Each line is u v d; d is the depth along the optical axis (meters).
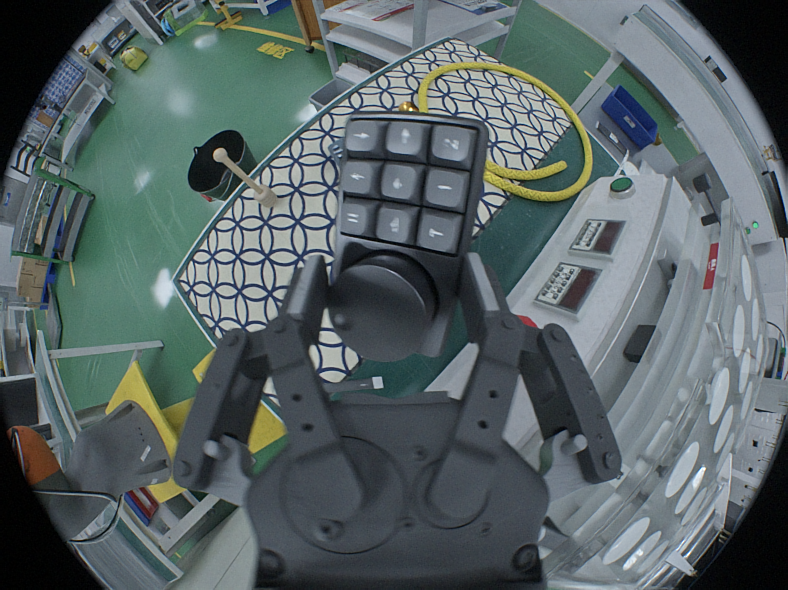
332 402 0.068
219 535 0.585
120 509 0.238
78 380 0.996
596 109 0.842
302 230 0.264
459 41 0.281
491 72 0.276
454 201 0.096
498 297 0.099
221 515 0.952
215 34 1.160
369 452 0.057
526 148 0.268
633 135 0.802
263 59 1.103
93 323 1.020
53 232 0.708
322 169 0.268
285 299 0.098
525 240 0.262
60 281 1.049
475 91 0.273
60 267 1.057
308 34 0.944
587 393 0.063
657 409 0.117
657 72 0.270
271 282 0.261
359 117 0.098
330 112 0.272
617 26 0.801
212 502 0.590
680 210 0.125
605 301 0.141
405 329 0.110
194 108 1.090
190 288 0.262
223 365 0.071
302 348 0.077
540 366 0.085
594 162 0.268
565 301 0.163
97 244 1.052
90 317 1.023
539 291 0.191
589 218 0.200
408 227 0.106
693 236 0.124
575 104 0.681
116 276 1.034
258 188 0.230
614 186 0.179
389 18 0.453
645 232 0.137
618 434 0.117
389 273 0.102
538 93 0.274
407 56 0.279
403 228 0.107
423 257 0.117
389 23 0.451
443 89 0.273
